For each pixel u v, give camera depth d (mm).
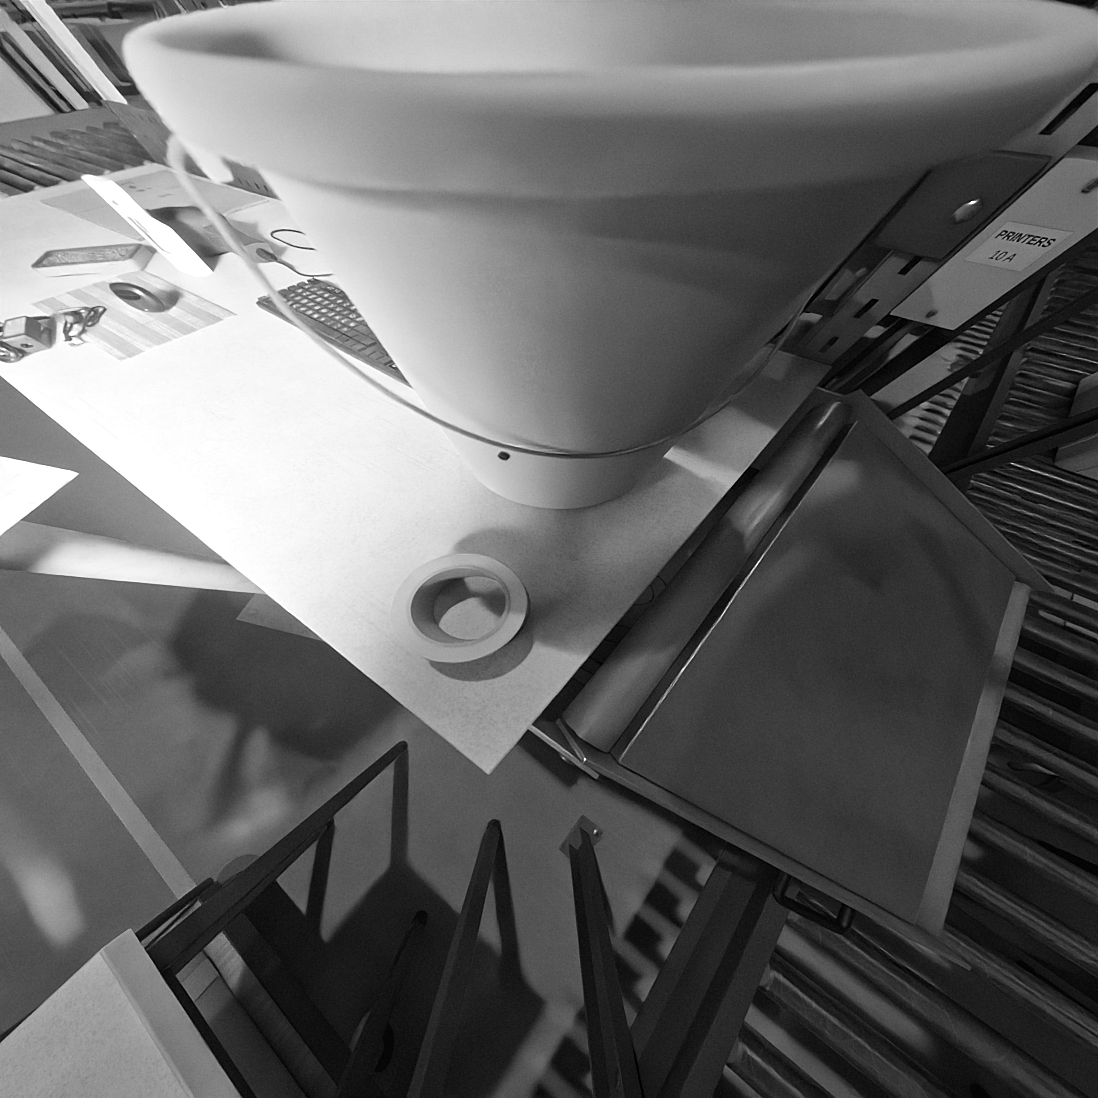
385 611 276
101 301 523
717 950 449
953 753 366
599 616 272
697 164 56
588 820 855
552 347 111
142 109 701
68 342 456
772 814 275
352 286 120
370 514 323
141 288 468
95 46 2141
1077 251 469
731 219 76
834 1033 370
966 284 302
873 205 88
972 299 307
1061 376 929
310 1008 613
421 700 243
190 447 369
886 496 398
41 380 430
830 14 129
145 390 418
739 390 200
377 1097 564
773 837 272
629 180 58
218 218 99
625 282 88
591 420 156
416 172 60
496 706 241
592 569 292
